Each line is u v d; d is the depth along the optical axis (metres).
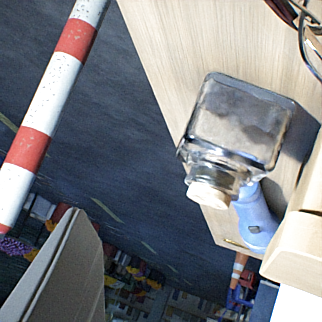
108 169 4.671
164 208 5.510
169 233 7.167
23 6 2.226
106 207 6.973
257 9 0.247
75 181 5.900
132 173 4.477
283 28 0.254
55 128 1.497
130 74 2.484
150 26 0.297
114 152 4.011
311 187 0.279
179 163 3.646
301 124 0.349
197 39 0.292
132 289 14.976
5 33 2.571
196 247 7.526
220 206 0.326
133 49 2.224
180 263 10.786
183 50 0.310
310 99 0.312
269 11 0.246
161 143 3.351
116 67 2.466
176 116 0.417
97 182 5.472
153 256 11.538
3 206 1.404
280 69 0.291
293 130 0.363
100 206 7.091
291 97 0.318
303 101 0.317
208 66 0.317
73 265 0.100
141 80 2.504
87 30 1.538
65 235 0.100
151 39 0.311
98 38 2.247
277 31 0.258
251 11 0.250
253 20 0.257
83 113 3.343
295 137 0.373
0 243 8.071
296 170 0.437
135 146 3.638
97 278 0.108
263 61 0.289
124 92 2.734
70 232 0.100
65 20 2.202
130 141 3.564
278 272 0.351
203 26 0.277
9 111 3.973
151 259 12.519
